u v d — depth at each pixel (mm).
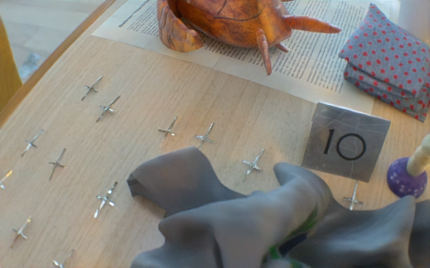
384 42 332
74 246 266
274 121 331
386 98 328
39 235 271
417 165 257
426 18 354
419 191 269
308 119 331
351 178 292
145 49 397
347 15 427
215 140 322
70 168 310
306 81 359
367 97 344
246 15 354
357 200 277
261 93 351
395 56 323
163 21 370
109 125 336
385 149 308
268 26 357
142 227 276
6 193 295
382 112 333
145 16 436
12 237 269
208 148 317
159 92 358
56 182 301
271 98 347
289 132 323
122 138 327
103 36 417
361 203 276
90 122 339
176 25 354
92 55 398
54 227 276
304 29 371
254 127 328
